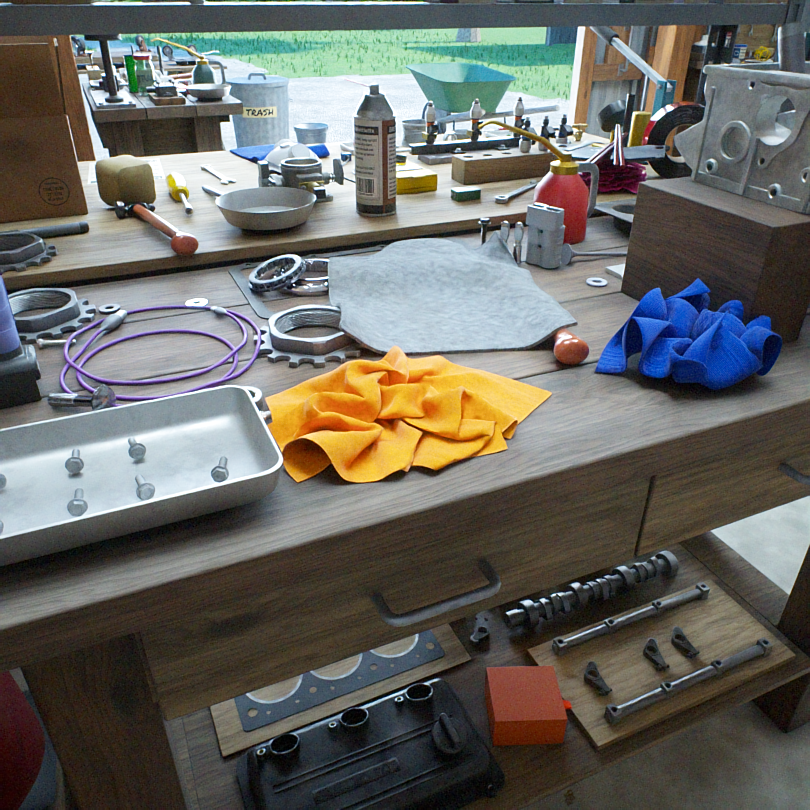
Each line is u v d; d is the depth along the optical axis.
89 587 0.460
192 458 0.560
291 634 0.619
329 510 0.529
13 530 0.485
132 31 0.829
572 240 1.077
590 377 0.712
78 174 1.106
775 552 1.745
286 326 0.796
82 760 0.614
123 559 0.482
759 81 0.741
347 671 1.190
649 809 1.195
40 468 0.547
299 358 0.730
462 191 1.214
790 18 1.206
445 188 1.300
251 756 1.011
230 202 1.096
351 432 0.570
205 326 0.814
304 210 1.038
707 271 0.775
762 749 1.291
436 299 0.878
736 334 0.684
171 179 1.231
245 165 1.457
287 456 0.574
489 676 1.117
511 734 1.066
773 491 0.842
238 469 0.548
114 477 0.538
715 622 1.276
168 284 0.928
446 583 0.673
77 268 0.922
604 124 1.483
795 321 0.771
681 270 0.810
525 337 0.777
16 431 0.549
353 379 0.625
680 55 3.884
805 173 0.717
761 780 1.240
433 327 0.805
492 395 0.677
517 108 1.533
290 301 0.880
